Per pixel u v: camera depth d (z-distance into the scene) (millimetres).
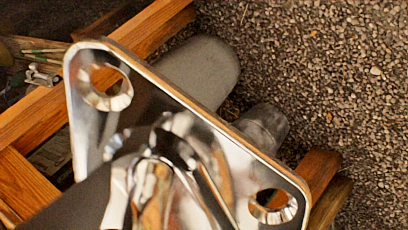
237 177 104
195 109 96
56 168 1696
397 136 1320
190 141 100
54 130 1176
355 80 1293
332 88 1351
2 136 957
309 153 1499
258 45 1410
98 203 84
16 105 1007
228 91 1475
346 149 1449
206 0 1431
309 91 1406
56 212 73
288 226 110
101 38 92
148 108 97
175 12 1250
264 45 1401
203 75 1377
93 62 93
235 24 1417
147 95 95
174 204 107
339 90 1343
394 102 1253
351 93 1325
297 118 1490
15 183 1020
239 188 105
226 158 101
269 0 1294
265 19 1343
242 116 1503
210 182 105
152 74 94
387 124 1303
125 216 92
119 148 102
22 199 1011
